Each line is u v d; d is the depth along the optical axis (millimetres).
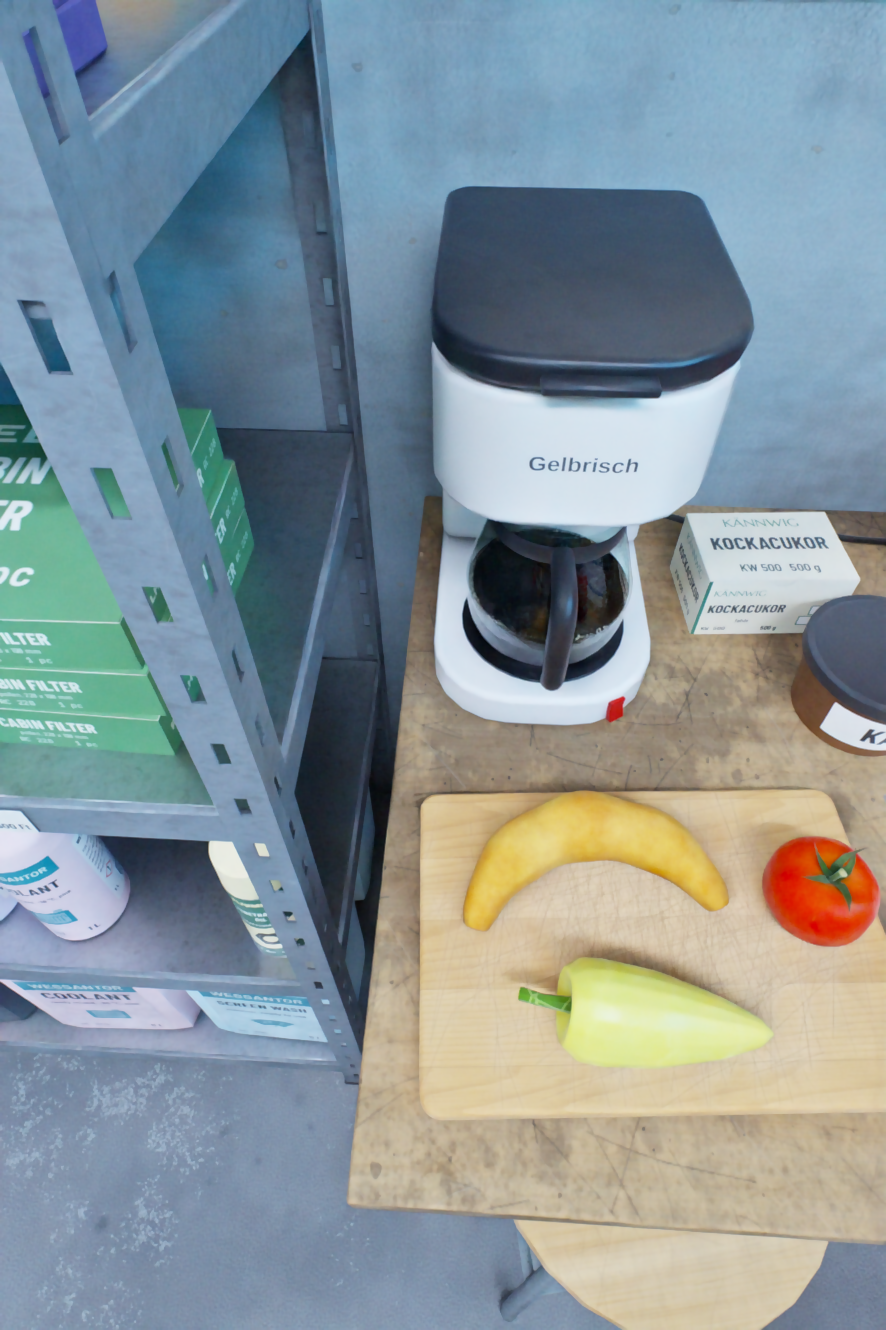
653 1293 590
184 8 333
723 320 401
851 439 723
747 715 614
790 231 587
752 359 668
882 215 574
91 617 408
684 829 495
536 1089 426
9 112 183
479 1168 415
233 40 338
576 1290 592
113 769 489
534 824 491
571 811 491
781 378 680
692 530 663
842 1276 944
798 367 671
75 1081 1084
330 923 677
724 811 540
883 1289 936
